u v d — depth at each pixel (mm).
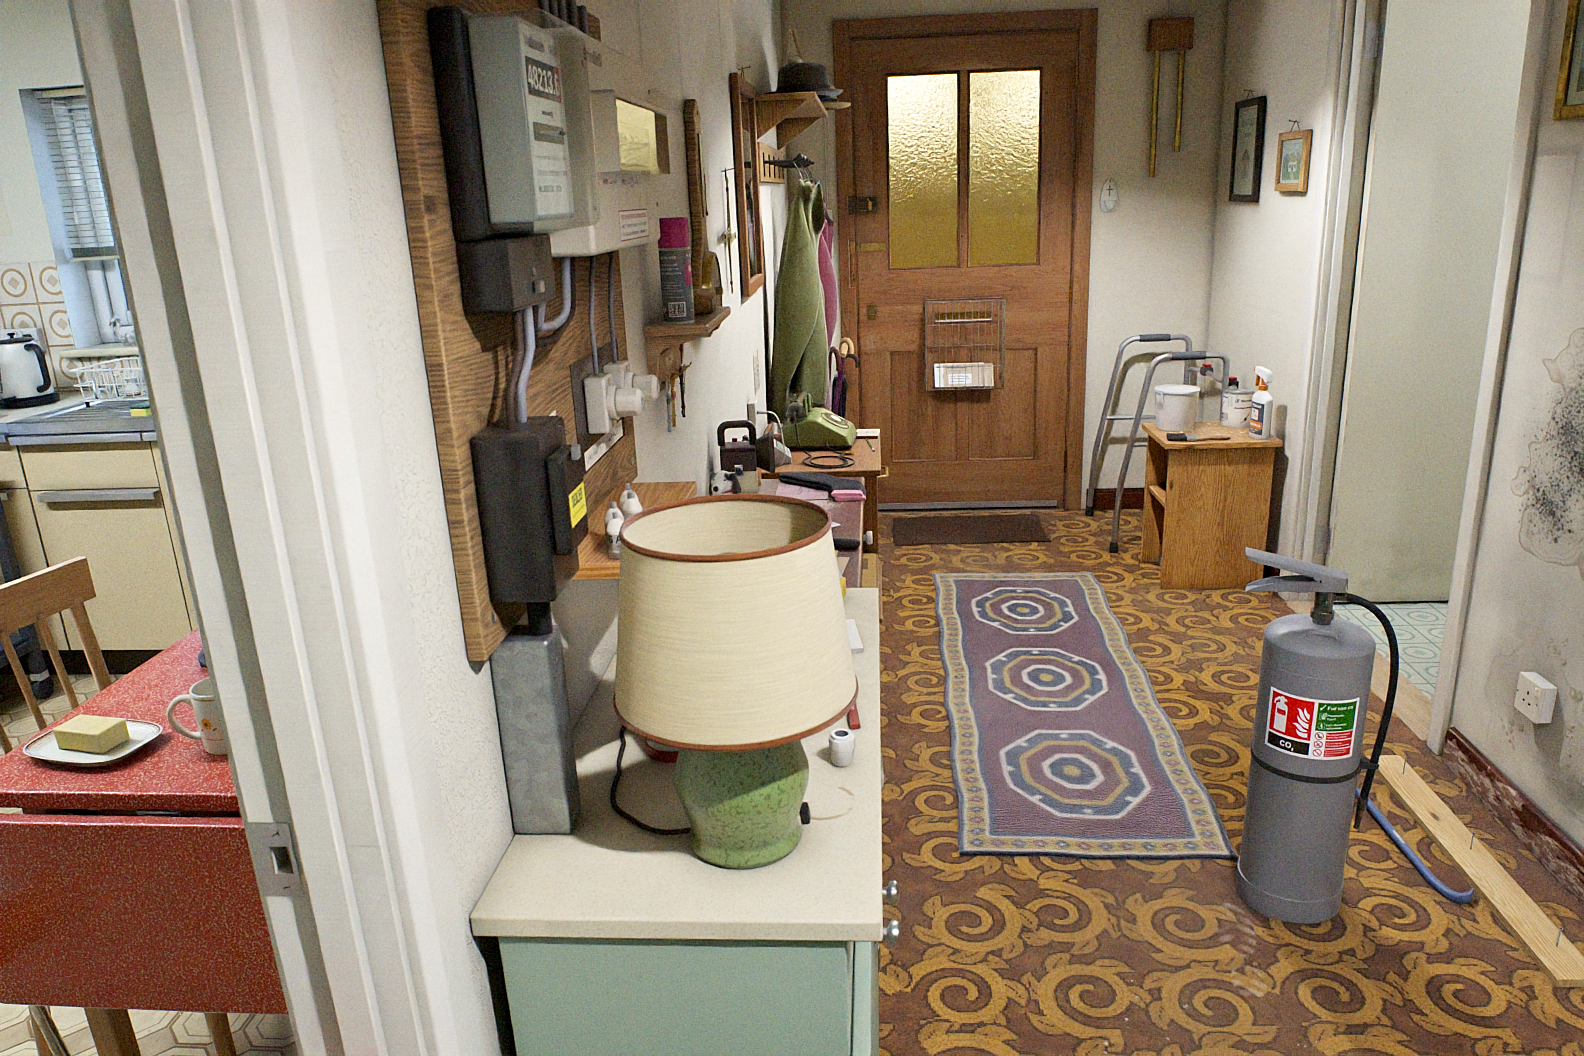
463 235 899
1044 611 3839
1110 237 4663
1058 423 4924
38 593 1905
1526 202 2371
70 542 3415
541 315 1026
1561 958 2016
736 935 938
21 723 3303
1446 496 3651
